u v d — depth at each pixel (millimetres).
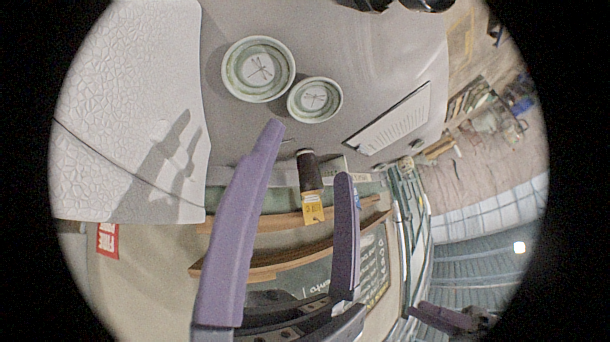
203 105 133
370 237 510
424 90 121
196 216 130
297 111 186
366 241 484
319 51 97
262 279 201
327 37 78
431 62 63
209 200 299
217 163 317
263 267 209
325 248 307
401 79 119
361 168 605
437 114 184
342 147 354
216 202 309
